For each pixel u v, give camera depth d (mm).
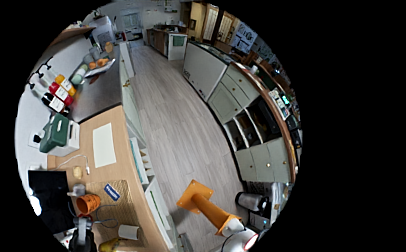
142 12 1086
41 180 100
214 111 1215
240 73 509
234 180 947
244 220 634
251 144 763
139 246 142
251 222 482
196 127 1247
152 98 1451
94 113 316
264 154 491
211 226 730
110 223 174
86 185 216
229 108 897
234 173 983
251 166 670
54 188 137
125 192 214
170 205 913
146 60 2037
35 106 136
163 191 981
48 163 195
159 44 1868
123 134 275
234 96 737
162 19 1543
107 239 144
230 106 867
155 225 187
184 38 1321
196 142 1173
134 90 1546
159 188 907
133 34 3470
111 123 291
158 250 137
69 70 370
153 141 1198
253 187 680
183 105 1384
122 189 217
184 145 1166
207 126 1249
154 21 1612
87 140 273
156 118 1313
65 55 260
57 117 167
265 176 456
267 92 373
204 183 984
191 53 1017
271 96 322
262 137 546
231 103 832
